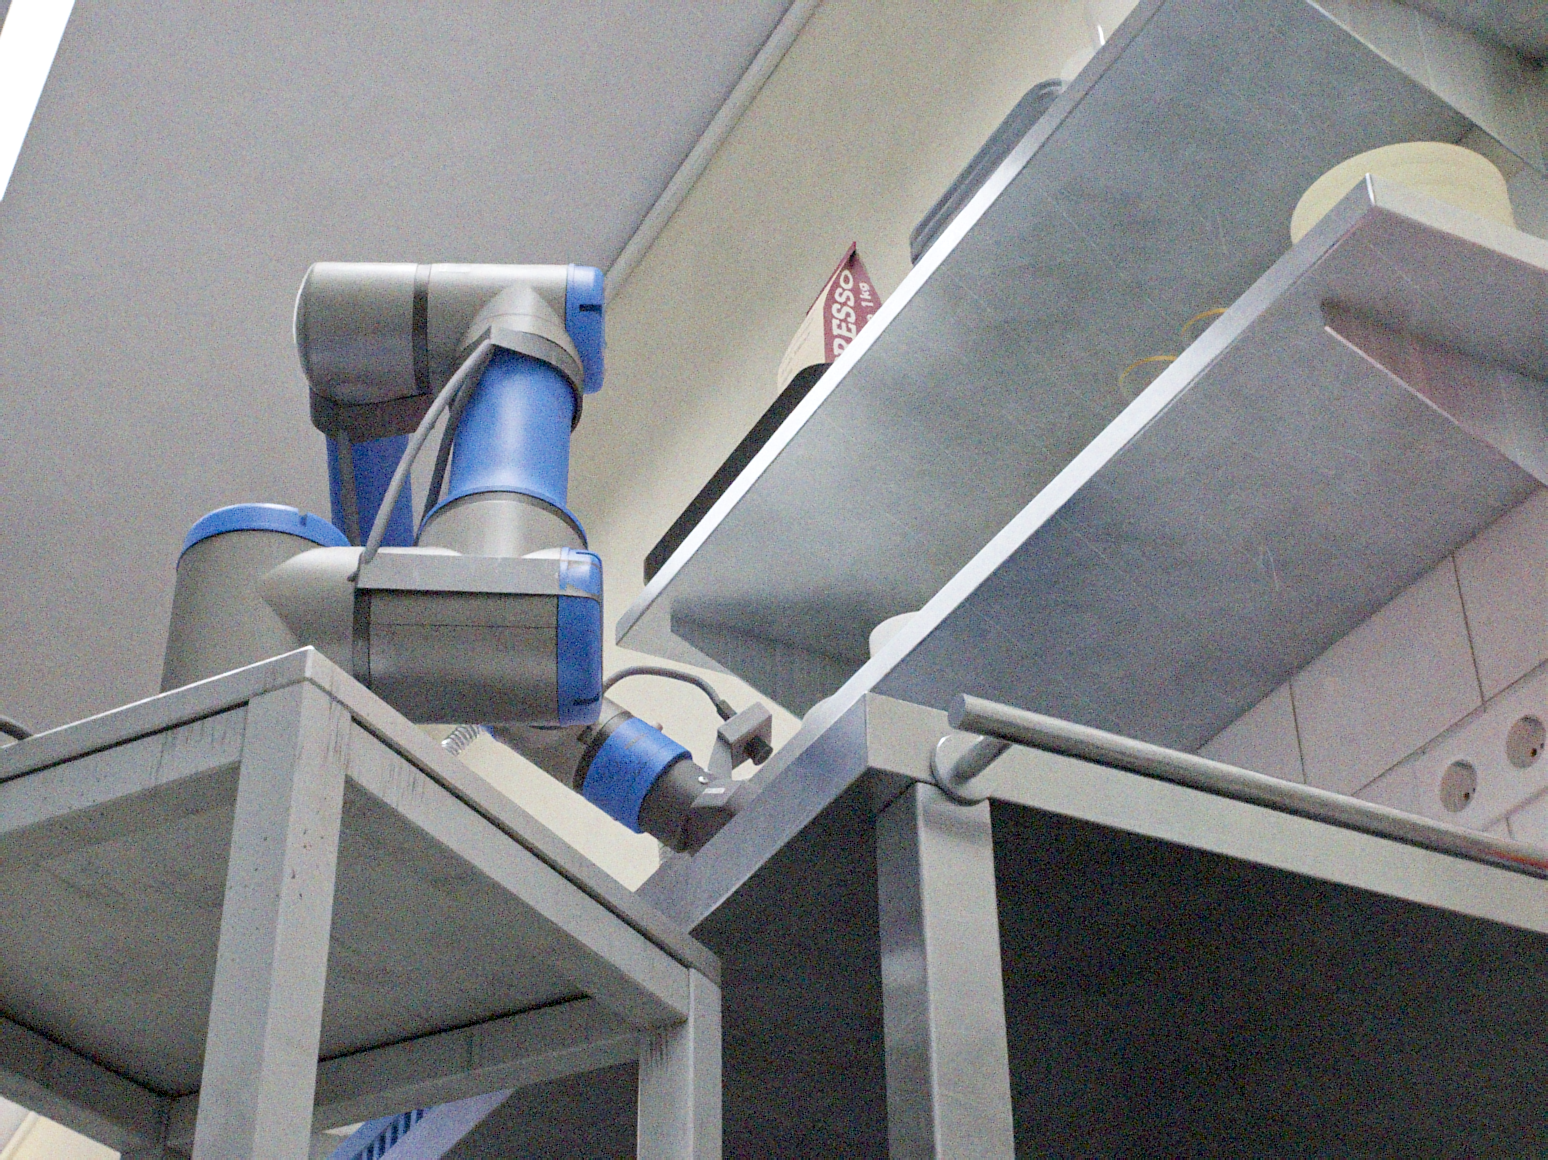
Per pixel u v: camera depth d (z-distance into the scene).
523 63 3.504
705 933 1.235
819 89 3.278
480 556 1.223
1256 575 1.855
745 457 2.376
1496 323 1.612
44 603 4.647
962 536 2.405
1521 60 1.875
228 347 4.023
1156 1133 1.467
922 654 1.943
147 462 4.281
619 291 3.847
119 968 1.177
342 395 1.406
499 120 3.598
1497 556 1.789
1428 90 1.793
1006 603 1.883
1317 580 1.861
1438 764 1.780
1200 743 2.064
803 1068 1.379
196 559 1.229
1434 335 1.621
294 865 0.918
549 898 1.081
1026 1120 1.448
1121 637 1.925
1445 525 1.803
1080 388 2.213
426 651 1.203
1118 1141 1.477
